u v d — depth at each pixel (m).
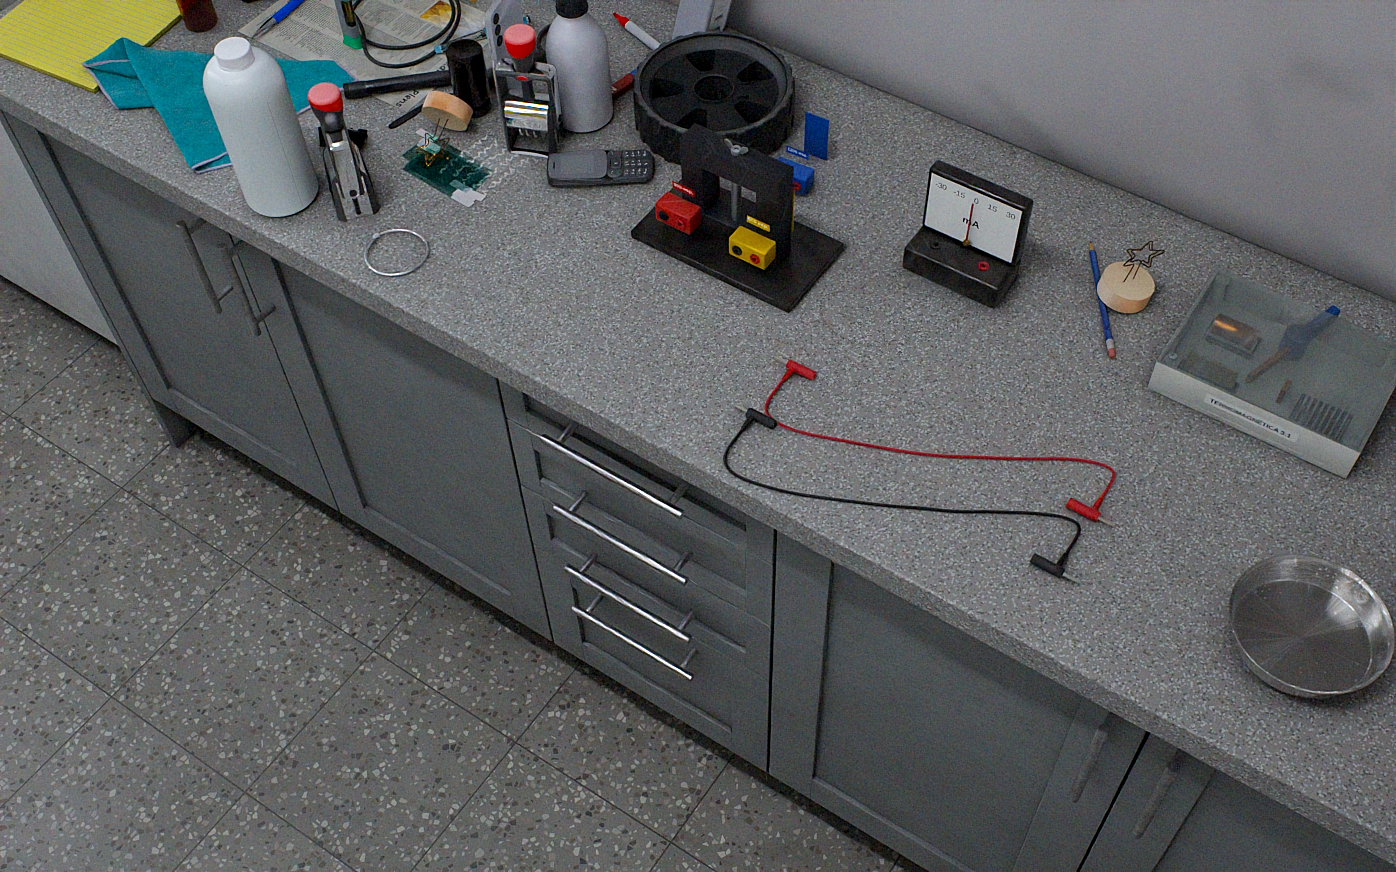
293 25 1.993
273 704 2.410
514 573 2.184
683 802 2.299
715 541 1.741
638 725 2.377
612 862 2.245
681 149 1.654
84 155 2.014
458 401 1.897
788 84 1.822
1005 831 1.858
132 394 2.795
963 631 1.558
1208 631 1.430
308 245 1.753
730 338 1.657
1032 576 1.469
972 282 1.662
